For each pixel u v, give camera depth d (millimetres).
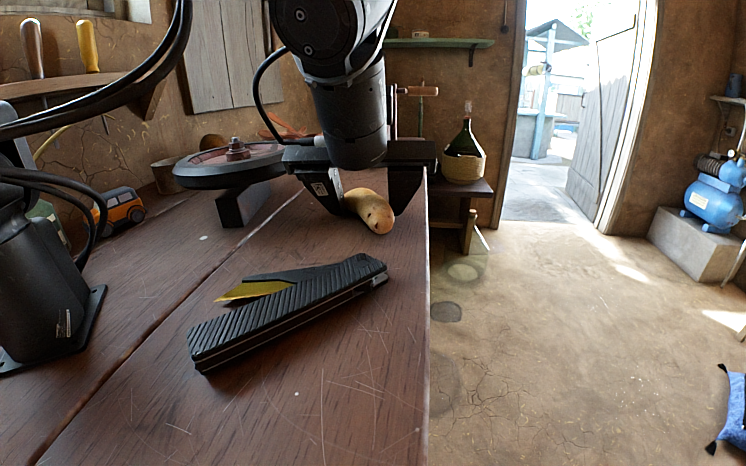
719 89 1220
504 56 1511
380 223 275
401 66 1649
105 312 181
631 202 1751
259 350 161
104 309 184
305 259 254
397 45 1517
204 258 257
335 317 188
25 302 118
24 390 105
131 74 116
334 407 129
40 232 145
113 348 151
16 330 112
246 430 115
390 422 121
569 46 3610
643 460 572
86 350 145
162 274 231
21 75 253
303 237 293
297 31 140
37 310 126
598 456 629
